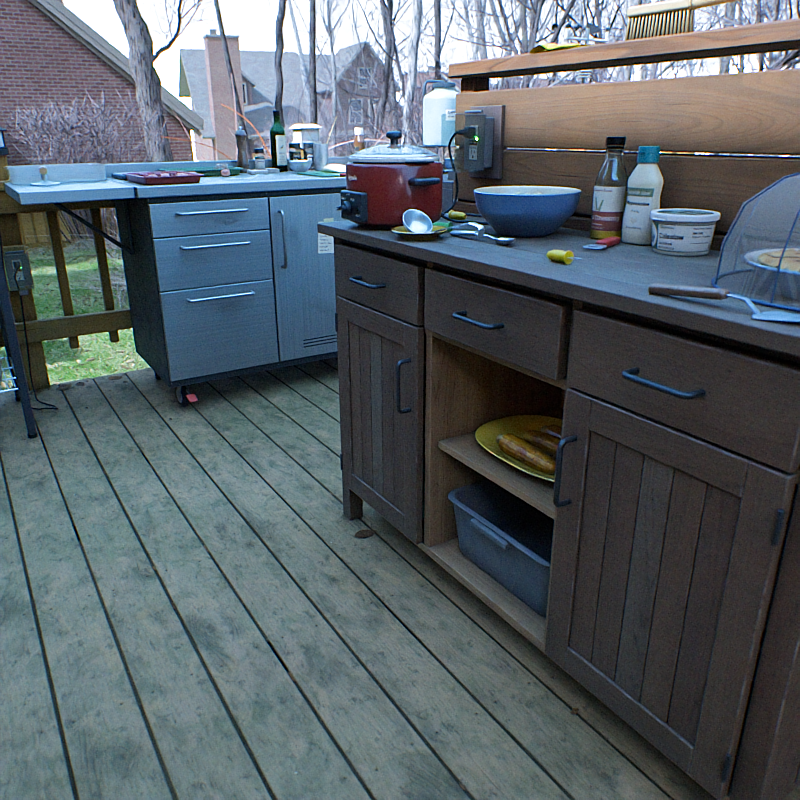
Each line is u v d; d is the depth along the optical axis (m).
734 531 0.954
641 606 1.127
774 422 0.870
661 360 0.996
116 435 2.680
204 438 2.647
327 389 3.136
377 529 2.038
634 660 1.164
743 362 0.890
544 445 1.531
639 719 1.174
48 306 6.128
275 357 2.992
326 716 1.391
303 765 1.284
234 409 2.919
